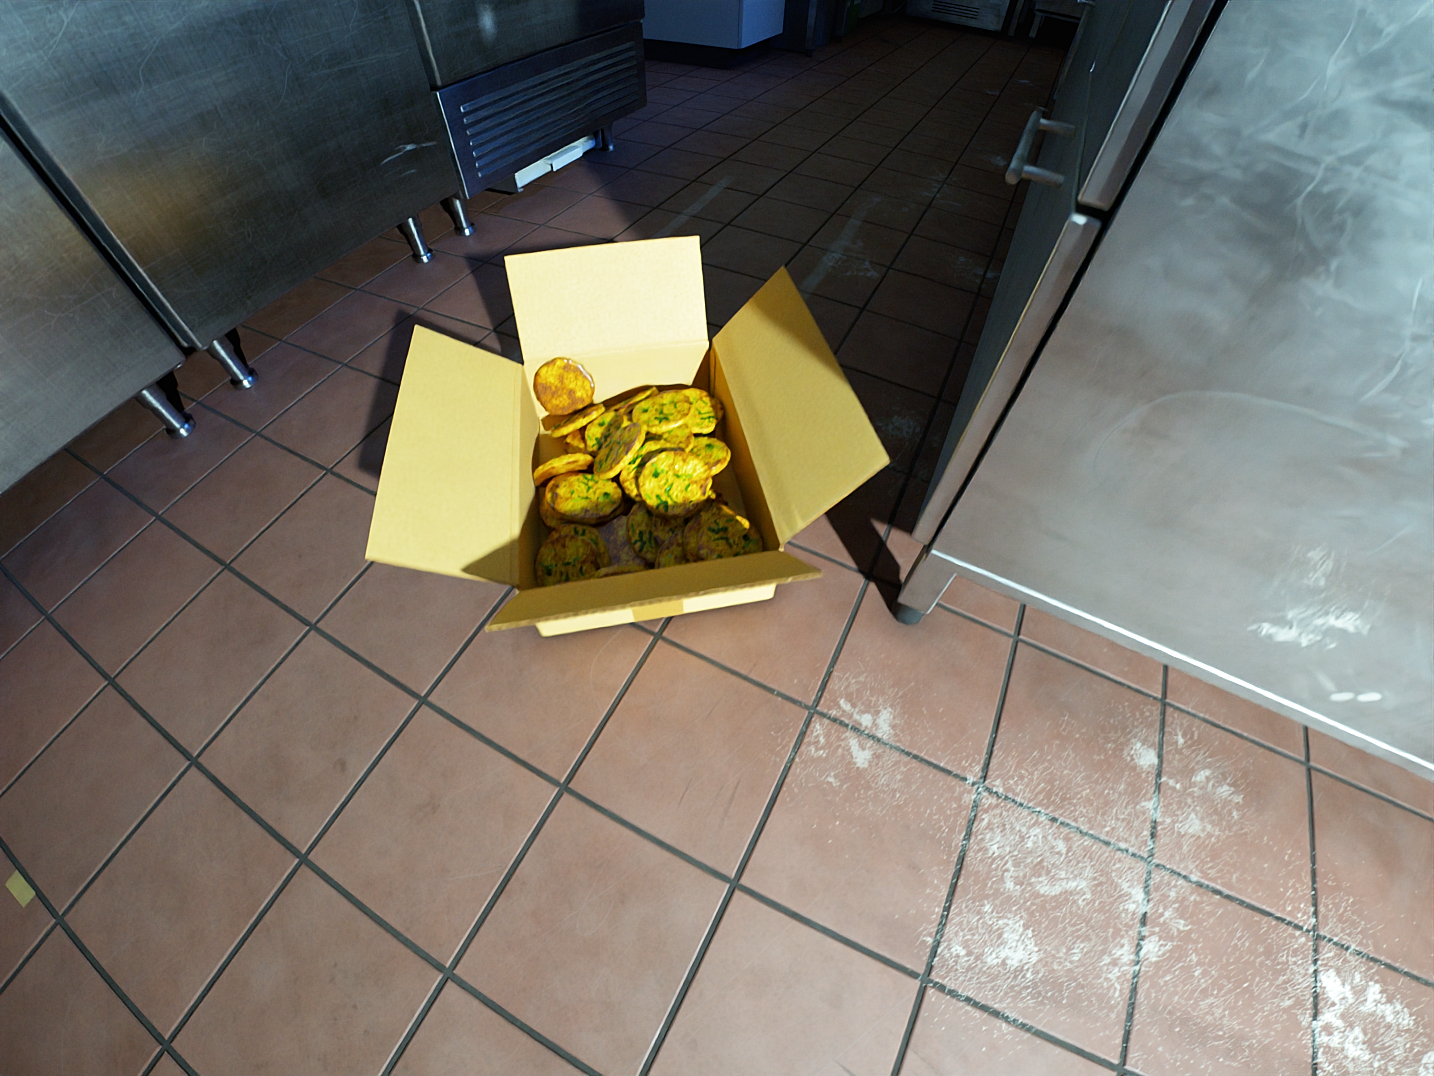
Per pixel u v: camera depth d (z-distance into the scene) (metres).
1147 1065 0.418
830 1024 0.444
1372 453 0.274
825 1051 0.433
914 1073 0.422
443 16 0.819
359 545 0.713
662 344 0.780
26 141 0.485
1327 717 0.434
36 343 0.550
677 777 0.563
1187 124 0.217
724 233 1.201
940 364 0.950
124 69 0.514
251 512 0.742
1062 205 0.328
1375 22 0.161
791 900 0.501
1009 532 0.466
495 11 0.895
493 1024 0.437
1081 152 0.342
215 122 0.620
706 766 0.570
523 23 0.957
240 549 0.706
